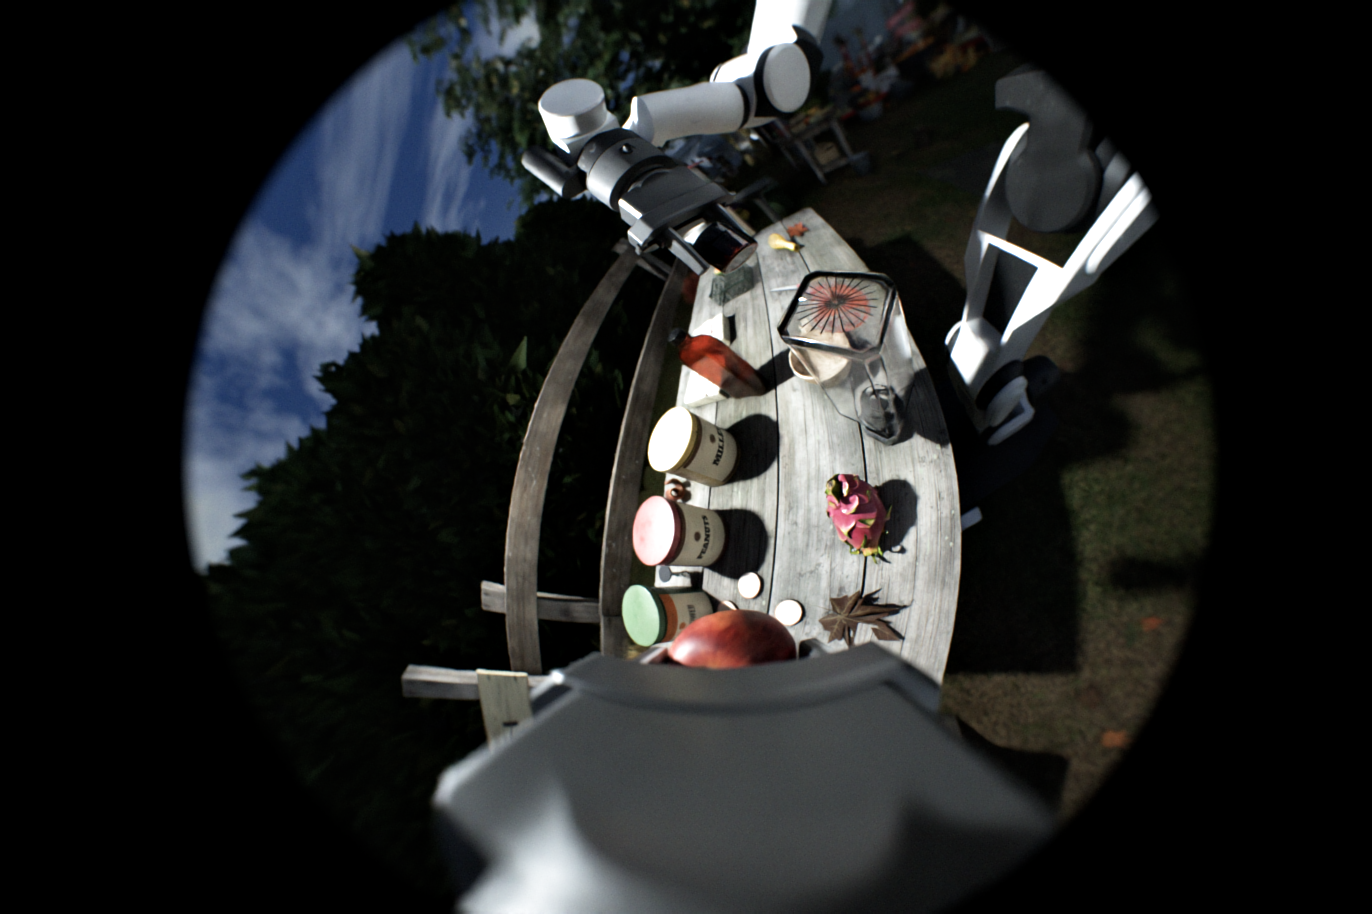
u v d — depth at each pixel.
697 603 0.417
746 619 0.103
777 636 0.093
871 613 0.232
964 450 0.503
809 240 0.518
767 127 2.427
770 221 2.082
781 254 0.593
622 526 1.088
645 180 0.120
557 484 1.537
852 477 0.263
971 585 0.427
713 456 0.456
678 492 0.574
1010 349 0.143
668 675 0.050
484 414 1.013
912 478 0.261
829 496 0.274
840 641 0.254
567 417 1.430
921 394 0.268
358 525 0.444
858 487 0.255
